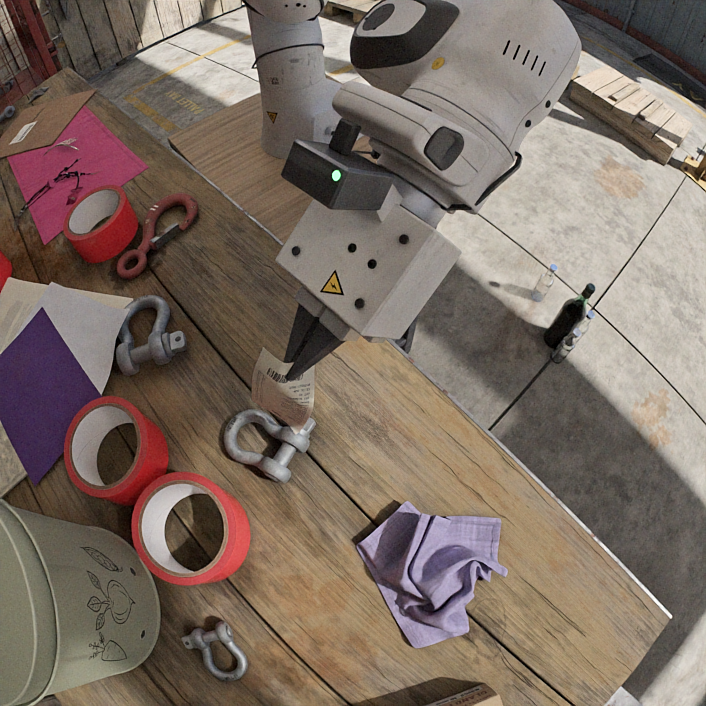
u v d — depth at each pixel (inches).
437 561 15.70
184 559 16.37
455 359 58.98
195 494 17.49
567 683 13.95
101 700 13.41
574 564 16.12
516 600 15.66
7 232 24.12
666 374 57.91
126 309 19.84
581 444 54.07
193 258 22.24
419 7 9.40
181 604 15.60
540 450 53.92
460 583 15.00
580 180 74.04
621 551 48.07
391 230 10.51
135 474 15.61
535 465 53.16
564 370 58.28
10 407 18.68
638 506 50.32
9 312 21.26
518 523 16.95
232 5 107.10
